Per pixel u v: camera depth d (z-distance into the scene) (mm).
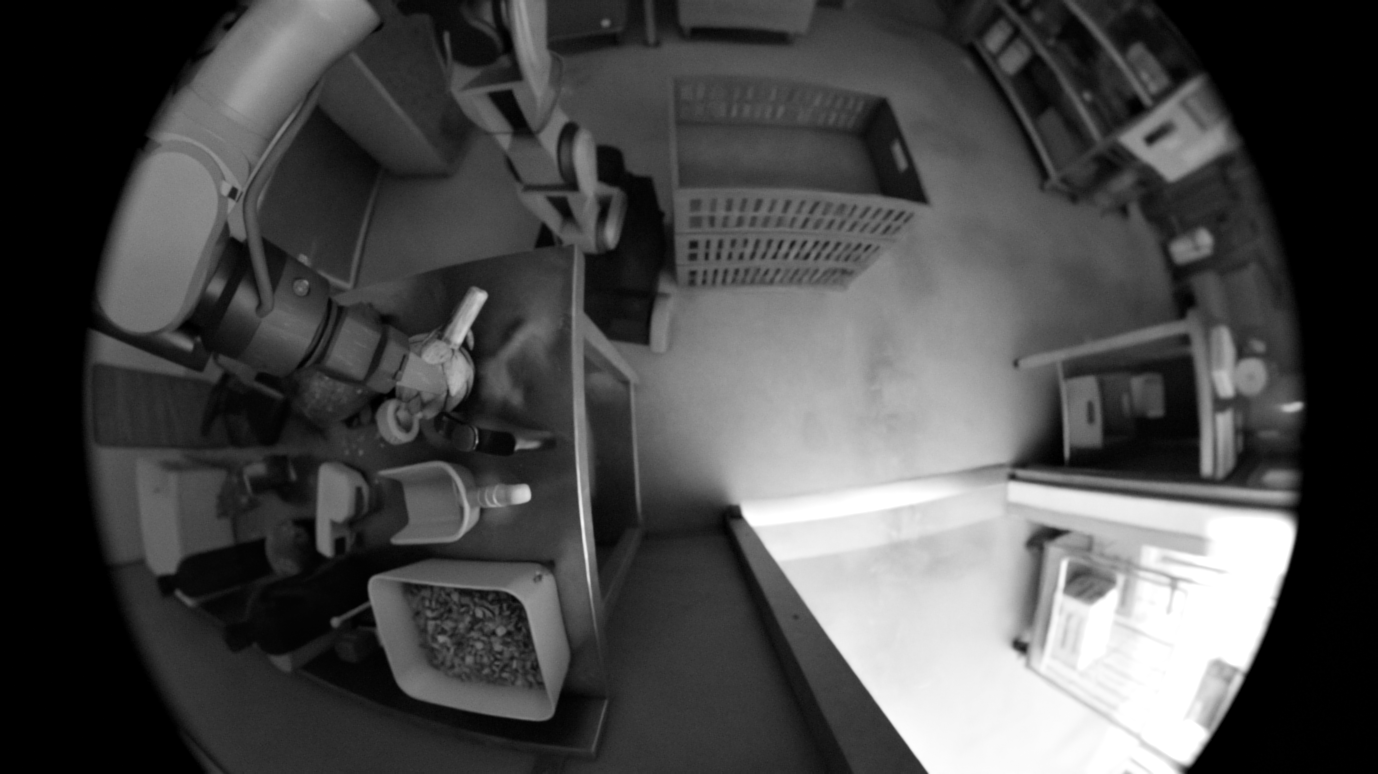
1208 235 940
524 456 368
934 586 1206
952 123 1405
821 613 1190
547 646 285
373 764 174
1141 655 1170
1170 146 602
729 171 794
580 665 350
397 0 88
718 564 865
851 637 1184
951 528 1227
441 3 213
